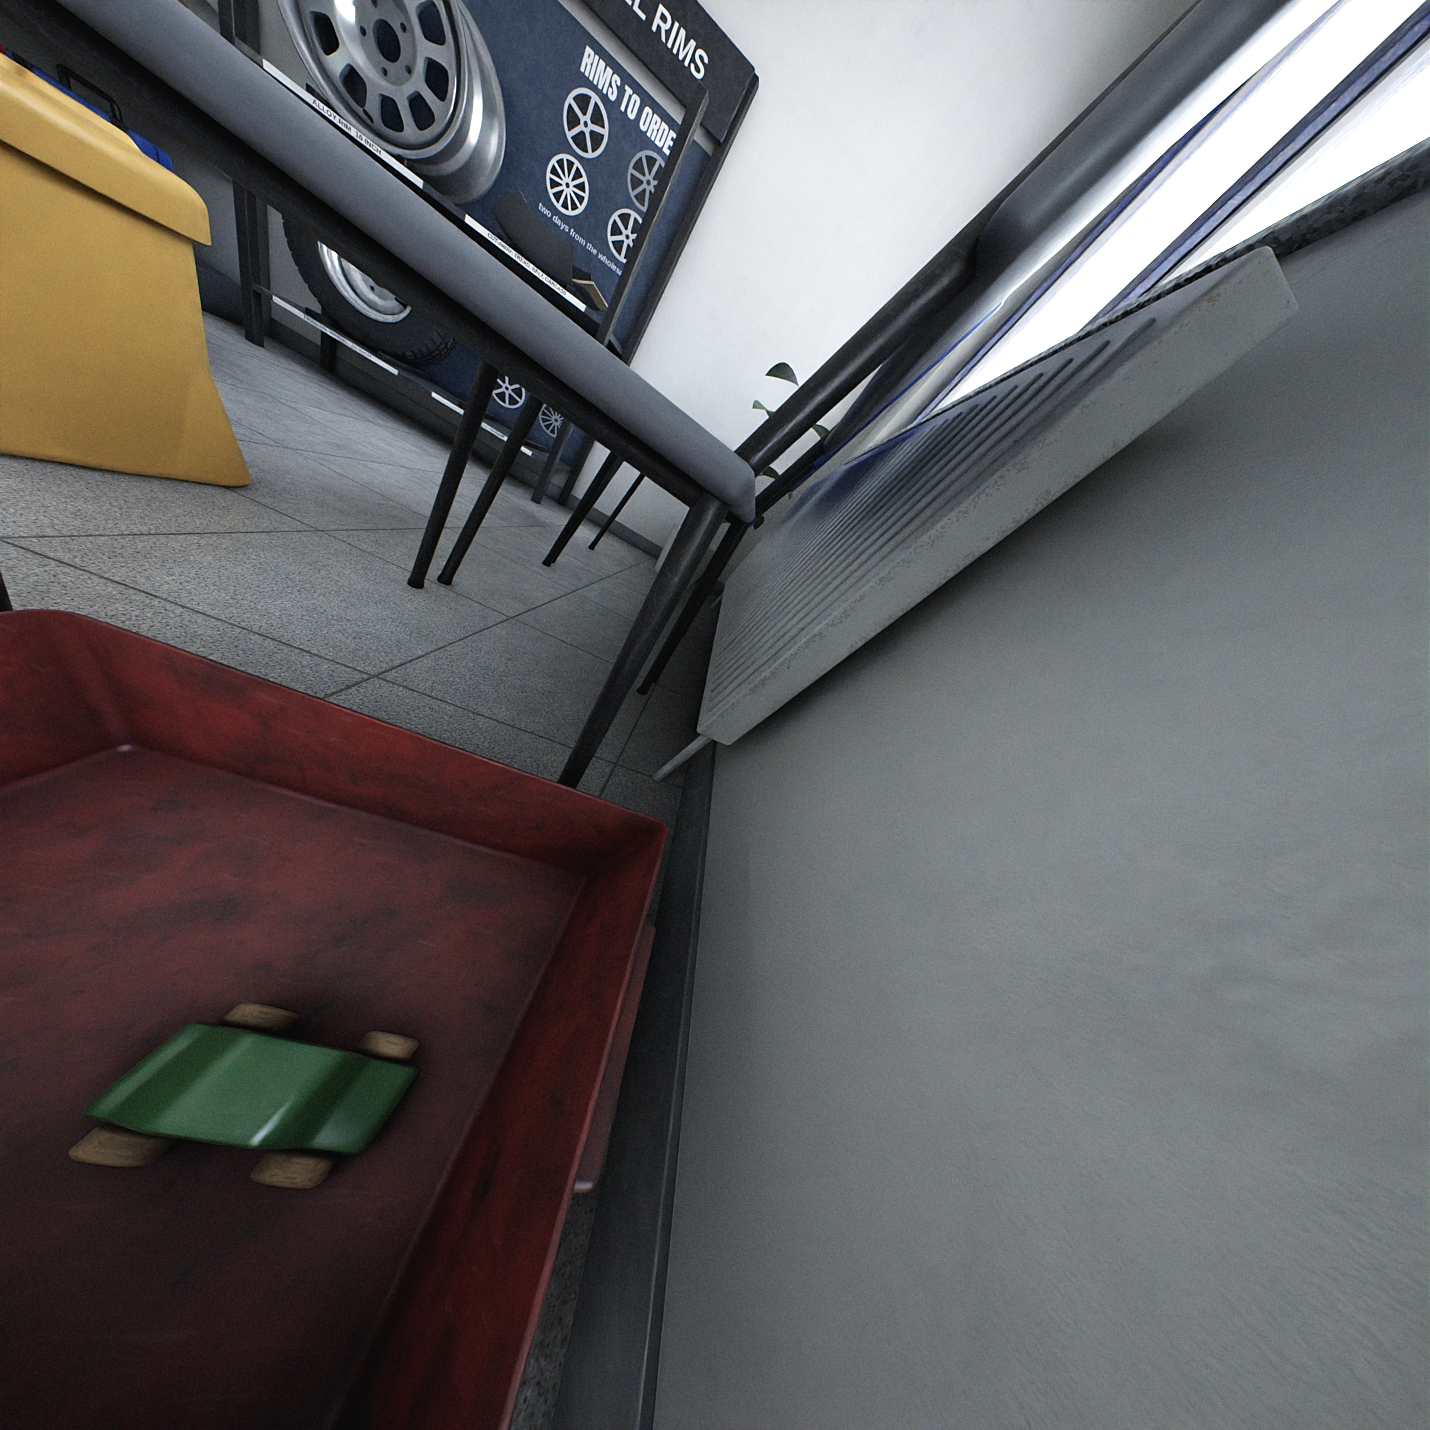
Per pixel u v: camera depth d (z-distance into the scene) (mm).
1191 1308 88
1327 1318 78
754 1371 137
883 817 249
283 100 111
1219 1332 84
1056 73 985
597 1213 222
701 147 1085
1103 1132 112
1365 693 124
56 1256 147
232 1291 158
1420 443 153
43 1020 182
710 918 330
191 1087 161
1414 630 124
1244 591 169
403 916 283
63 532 386
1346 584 144
